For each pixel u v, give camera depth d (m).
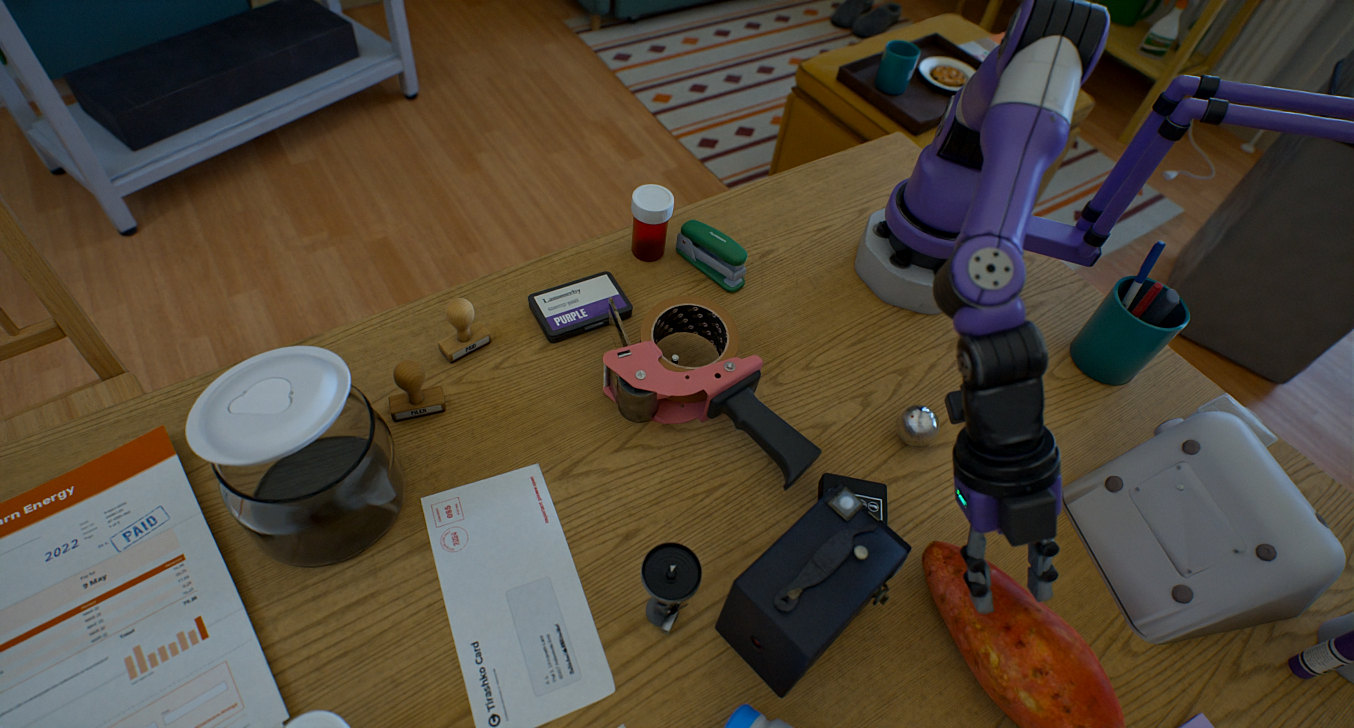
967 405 0.497
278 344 1.656
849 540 0.577
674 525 0.684
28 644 0.556
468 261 1.879
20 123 1.778
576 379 0.774
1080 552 0.713
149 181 1.771
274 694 0.553
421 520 0.659
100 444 0.671
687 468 0.723
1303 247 1.691
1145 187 2.410
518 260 1.900
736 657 0.616
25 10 1.891
